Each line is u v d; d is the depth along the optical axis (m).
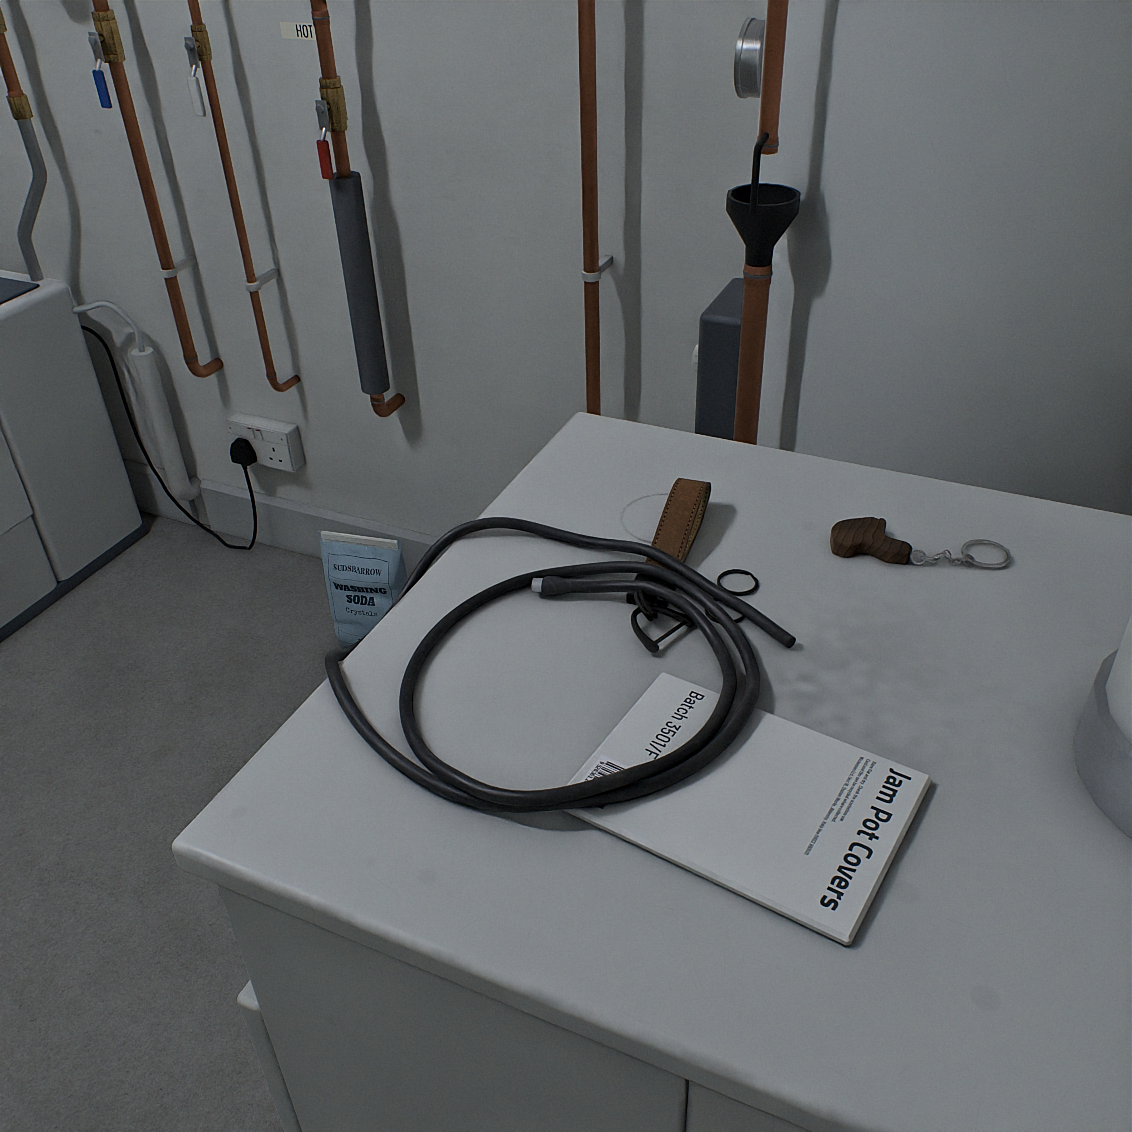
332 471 2.067
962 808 0.517
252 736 1.794
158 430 2.120
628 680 0.598
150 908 1.523
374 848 0.509
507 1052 0.487
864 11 0.778
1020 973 0.445
